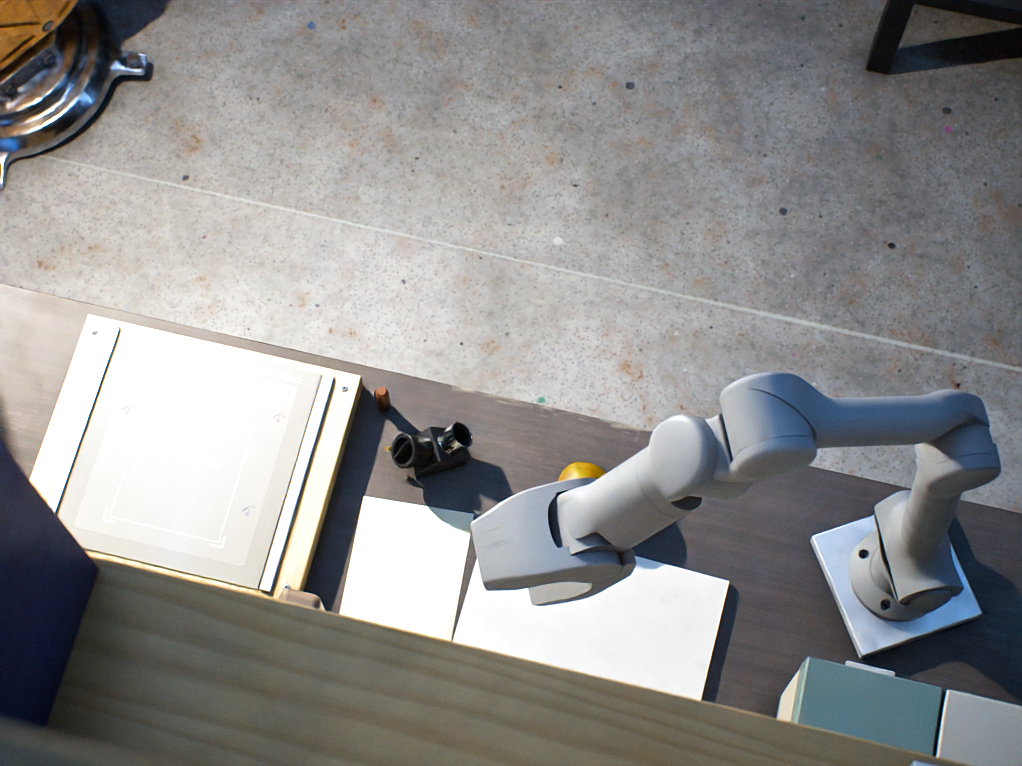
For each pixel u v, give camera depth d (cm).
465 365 294.3
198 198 305.6
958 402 148.0
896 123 310.8
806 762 108.7
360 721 109.6
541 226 303.6
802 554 199.5
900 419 143.8
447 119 311.2
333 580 198.4
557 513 154.2
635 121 311.0
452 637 196.1
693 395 292.3
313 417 201.9
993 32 317.5
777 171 307.4
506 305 298.2
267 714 109.8
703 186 306.3
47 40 301.0
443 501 201.8
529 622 195.8
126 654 111.1
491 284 299.6
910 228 303.4
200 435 201.4
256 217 304.3
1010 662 195.0
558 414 205.6
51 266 301.0
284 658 111.0
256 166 307.9
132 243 302.5
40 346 208.8
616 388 292.7
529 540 153.2
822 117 311.3
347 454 203.9
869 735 173.1
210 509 198.2
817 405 140.9
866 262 301.0
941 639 195.9
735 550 199.7
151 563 196.0
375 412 205.7
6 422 205.3
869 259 301.2
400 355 294.9
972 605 195.5
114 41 312.9
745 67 315.0
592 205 305.0
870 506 201.5
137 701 110.1
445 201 305.4
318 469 200.0
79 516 197.9
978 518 201.0
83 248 302.2
